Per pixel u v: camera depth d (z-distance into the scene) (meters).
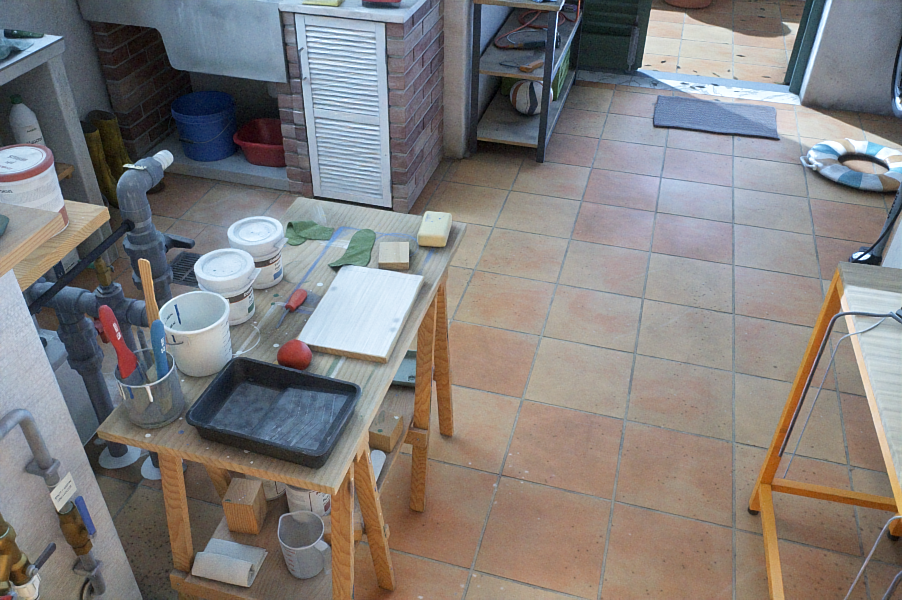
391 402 2.087
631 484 2.257
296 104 3.246
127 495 2.214
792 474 2.292
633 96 4.436
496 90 4.321
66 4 3.198
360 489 1.630
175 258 3.138
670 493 2.233
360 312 1.639
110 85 3.473
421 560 2.055
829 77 4.233
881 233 3.038
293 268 1.790
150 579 2.005
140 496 2.211
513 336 2.773
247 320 1.641
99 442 2.366
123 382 1.370
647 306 2.914
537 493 2.229
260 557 1.701
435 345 2.093
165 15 3.157
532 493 2.229
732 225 3.368
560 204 3.492
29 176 1.308
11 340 1.178
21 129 2.670
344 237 1.893
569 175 3.703
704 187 3.623
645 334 2.787
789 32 5.300
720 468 2.307
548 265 3.119
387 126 3.187
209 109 3.771
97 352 2.095
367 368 1.527
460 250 3.198
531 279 3.046
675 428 2.432
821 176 3.714
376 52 3.016
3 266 0.905
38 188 1.331
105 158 3.492
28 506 1.275
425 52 3.248
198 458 1.357
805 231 3.332
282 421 1.377
